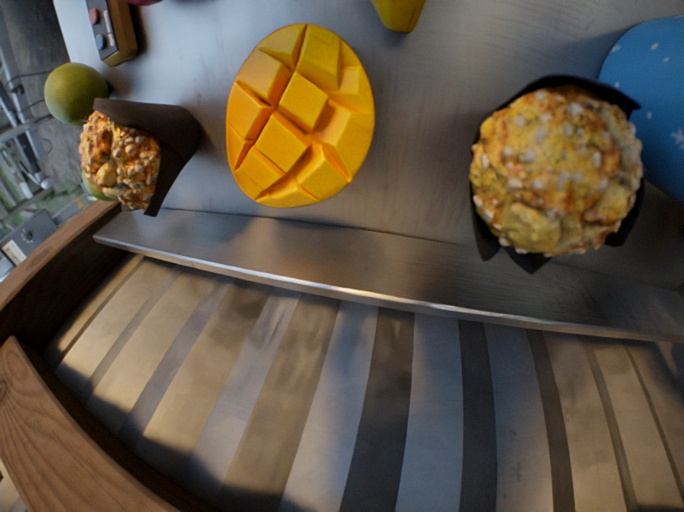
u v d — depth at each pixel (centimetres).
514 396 14.3
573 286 13.6
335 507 10.1
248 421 14.1
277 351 18.3
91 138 9.6
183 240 19.9
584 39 5.8
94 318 20.3
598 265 14.1
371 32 10.0
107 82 14.9
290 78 11.0
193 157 19.2
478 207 9.5
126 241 20.5
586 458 9.0
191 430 14.3
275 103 11.9
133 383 16.5
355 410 14.7
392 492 11.2
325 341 20.3
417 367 17.9
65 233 21.0
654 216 9.1
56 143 143.9
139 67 13.7
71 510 5.3
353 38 10.5
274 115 12.0
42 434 7.8
